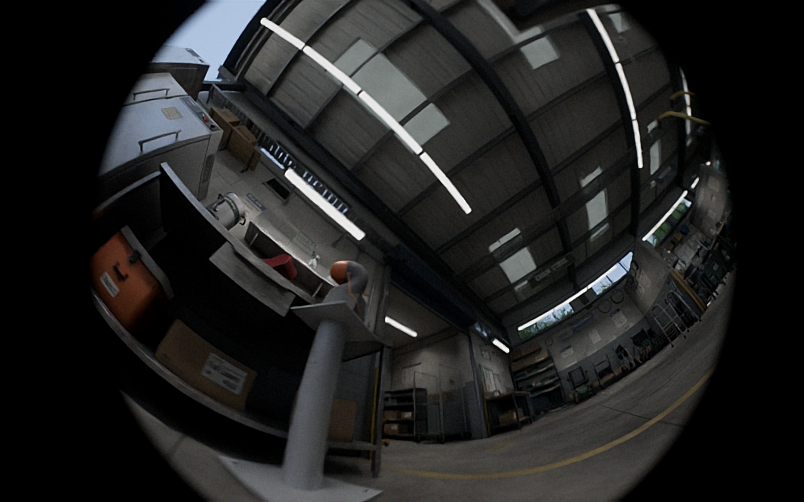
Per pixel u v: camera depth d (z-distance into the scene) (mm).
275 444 586
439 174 2520
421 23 1695
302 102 2550
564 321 4725
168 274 568
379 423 745
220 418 438
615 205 3663
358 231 2100
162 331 398
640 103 1543
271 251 1378
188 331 375
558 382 3691
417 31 1814
